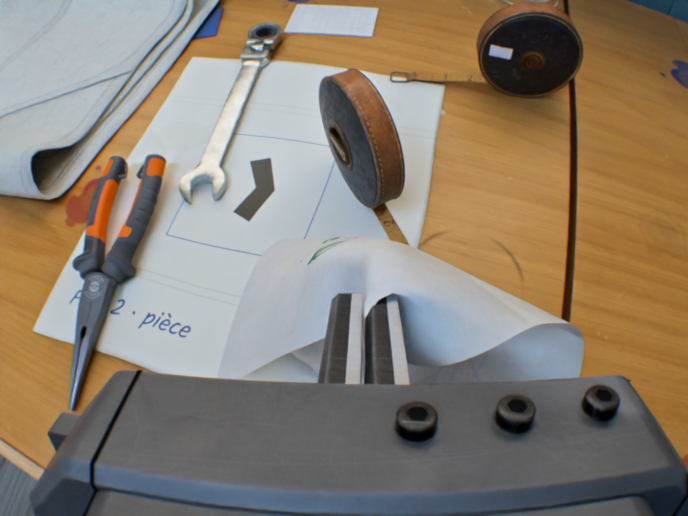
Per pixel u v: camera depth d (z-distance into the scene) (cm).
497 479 5.4
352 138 32.3
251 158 42.5
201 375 32.3
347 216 38.9
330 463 5.8
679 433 28.4
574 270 35.9
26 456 29.1
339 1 56.5
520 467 5.5
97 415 6.3
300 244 28.7
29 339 33.9
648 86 48.0
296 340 18.3
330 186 40.4
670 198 39.4
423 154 42.0
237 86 46.3
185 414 6.5
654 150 42.6
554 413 6.4
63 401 31.2
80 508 5.7
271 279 25.4
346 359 9.9
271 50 50.1
